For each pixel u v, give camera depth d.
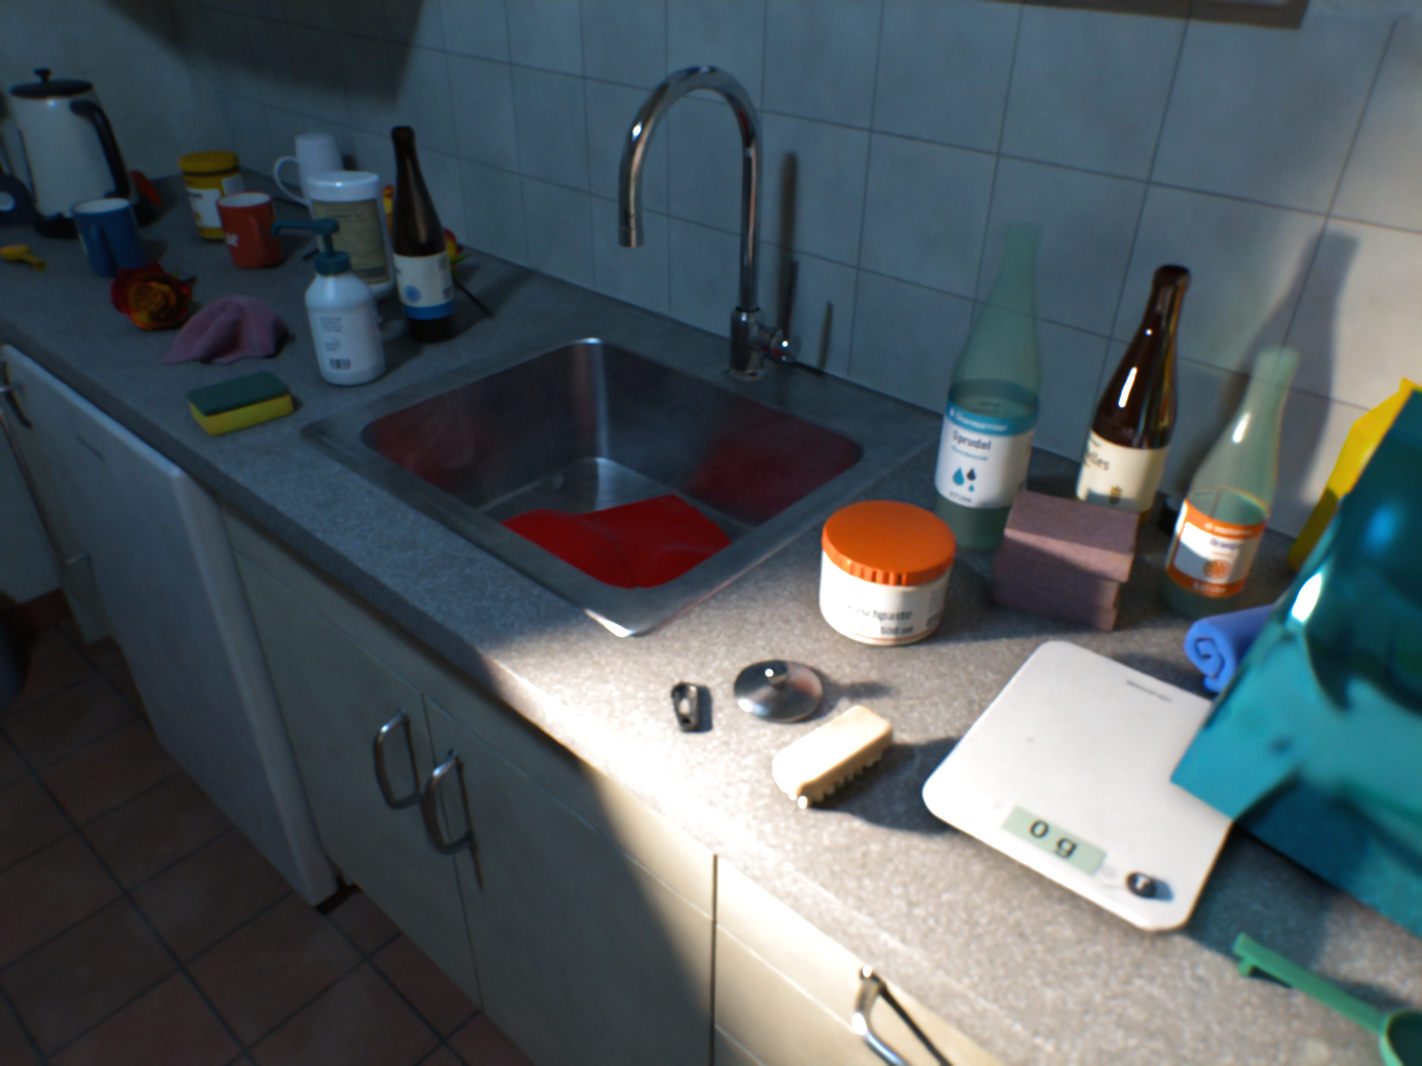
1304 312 0.880
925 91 1.028
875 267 1.154
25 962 1.588
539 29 1.354
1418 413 0.533
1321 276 0.860
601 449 1.413
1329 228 0.842
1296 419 0.920
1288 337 0.897
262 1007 1.529
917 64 1.022
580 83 1.344
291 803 1.504
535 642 0.827
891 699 0.775
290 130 1.888
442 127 1.580
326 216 1.272
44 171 1.637
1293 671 0.574
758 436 1.216
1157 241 0.938
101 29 1.935
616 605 0.865
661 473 1.358
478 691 0.949
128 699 2.082
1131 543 0.821
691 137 1.256
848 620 0.824
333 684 1.221
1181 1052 0.547
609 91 1.316
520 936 1.145
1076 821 0.655
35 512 2.007
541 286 1.511
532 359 1.298
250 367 1.265
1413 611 0.523
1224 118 0.861
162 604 1.458
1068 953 0.596
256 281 1.519
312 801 1.504
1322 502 0.869
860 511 0.853
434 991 1.553
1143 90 0.893
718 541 1.246
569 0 1.298
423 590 0.885
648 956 0.938
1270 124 0.840
